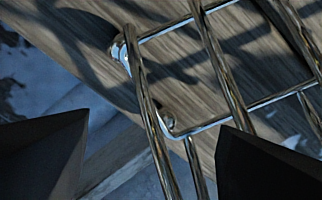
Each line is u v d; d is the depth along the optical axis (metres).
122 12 0.231
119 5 0.229
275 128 0.293
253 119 0.286
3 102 1.213
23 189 0.083
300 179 0.088
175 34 0.243
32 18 0.226
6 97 1.205
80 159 0.123
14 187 0.078
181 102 0.270
